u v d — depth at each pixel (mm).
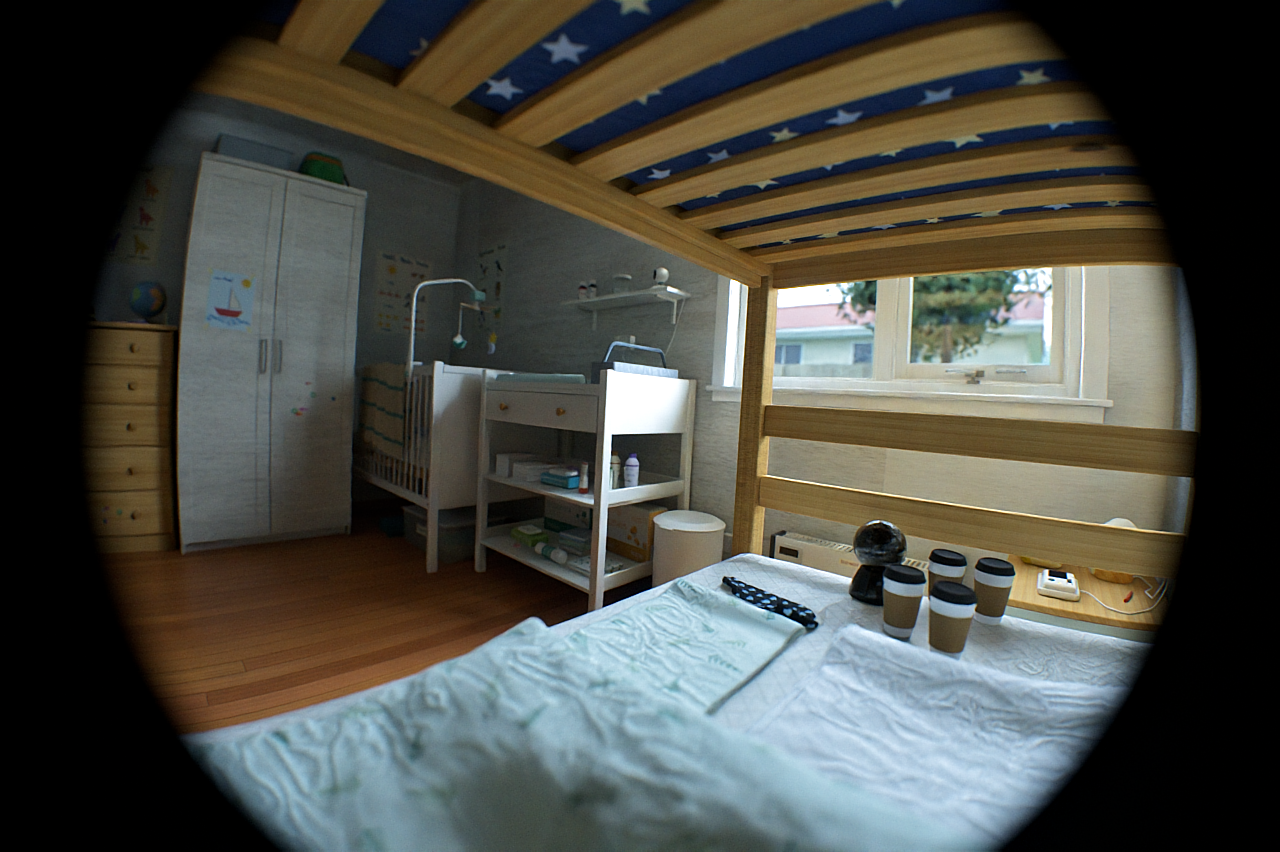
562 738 390
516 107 589
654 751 361
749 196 828
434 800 346
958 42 386
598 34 454
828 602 886
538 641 557
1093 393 1215
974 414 1431
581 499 1852
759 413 1209
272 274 2322
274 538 2459
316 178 2420
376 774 368
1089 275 1214
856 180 705
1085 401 1213
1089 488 1226
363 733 416
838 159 644
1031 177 642
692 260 1006
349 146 2940
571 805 327
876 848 243
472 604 1954
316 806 328
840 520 1090
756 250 1123
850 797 295
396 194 3301
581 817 317
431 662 1493
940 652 659
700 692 565
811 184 753
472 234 3496
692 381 2109
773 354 1236
